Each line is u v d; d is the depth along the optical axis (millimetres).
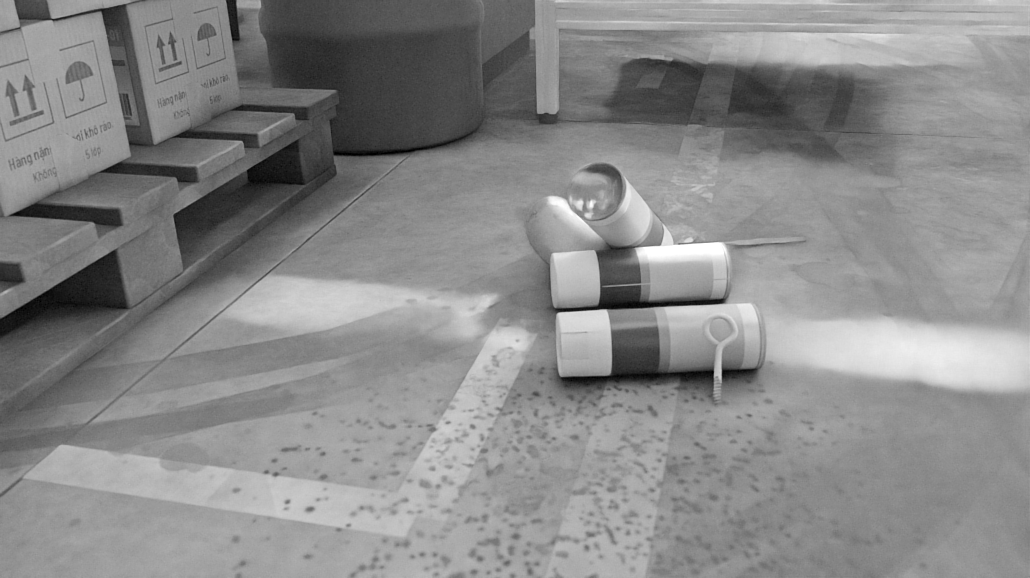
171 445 826
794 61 2269
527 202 1387
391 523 721
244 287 1132
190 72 1252
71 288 1043
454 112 1663
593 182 996
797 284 1101
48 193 1015
